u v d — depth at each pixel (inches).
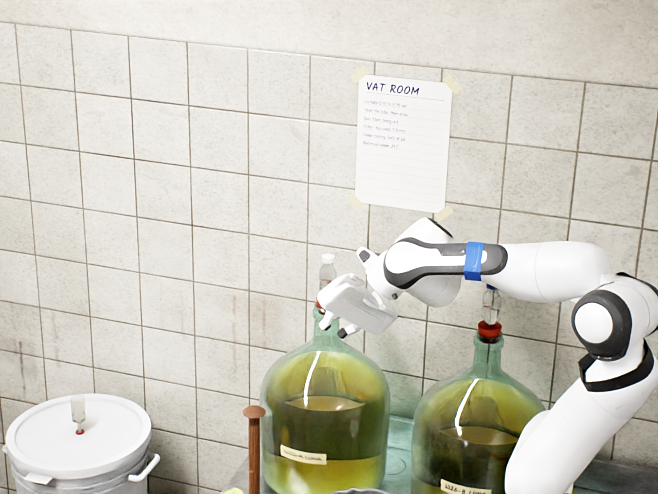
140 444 105.83
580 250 77.55
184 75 101.57
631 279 78.46
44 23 104.59
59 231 112.31
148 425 108.90
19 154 110.57
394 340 104.19
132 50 102.40
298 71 97.79
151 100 103.60
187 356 112.65
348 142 98.62
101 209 109.73
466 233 98.02
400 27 93.56
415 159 97.06
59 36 104.38
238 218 105.03
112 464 103.25
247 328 109.09
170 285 110.26
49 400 112.90
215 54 99.82
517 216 95.92
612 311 73.54
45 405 112.00
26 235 113.82
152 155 105.66
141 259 110.29
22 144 110.03
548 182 93.96
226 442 114.88
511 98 92.46
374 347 105.16
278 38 97.48
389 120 96.57
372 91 96.14
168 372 114.14
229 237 106.09
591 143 91.63
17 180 111.76
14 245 114.77
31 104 108.04
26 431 108.16
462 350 102.23
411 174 97.67
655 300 77.41
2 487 127.42
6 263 115.93
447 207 97.65
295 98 98.79
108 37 102.73
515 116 92.88
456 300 100.64
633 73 88.75
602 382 75.86
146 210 108.07
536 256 79.09
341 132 98.50
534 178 94.24
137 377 115.66
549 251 78.71
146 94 103.55
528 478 77.87
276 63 98.20
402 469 103.84
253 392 111.56
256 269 106.37
